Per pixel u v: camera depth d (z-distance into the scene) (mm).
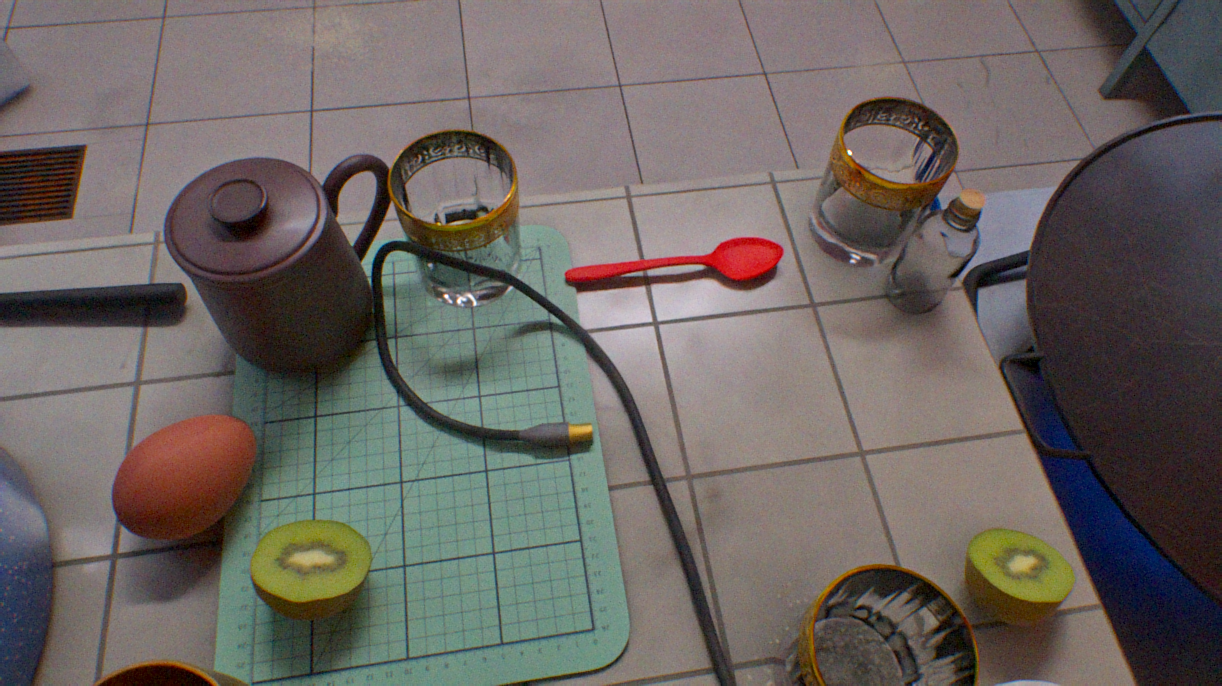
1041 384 833
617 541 472
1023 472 503
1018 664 447
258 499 471
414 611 445
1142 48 1771
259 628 437
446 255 481
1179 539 608
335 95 1806
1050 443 801
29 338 520
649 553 469
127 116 1751
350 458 486
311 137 1747
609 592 454
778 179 610
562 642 440
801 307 555
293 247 427
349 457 486
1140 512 617
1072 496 775
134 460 424
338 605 417
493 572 457
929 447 509
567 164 1737
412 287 546
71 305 518
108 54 1840
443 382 513
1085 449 635
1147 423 654
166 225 434
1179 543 606
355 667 430
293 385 507
